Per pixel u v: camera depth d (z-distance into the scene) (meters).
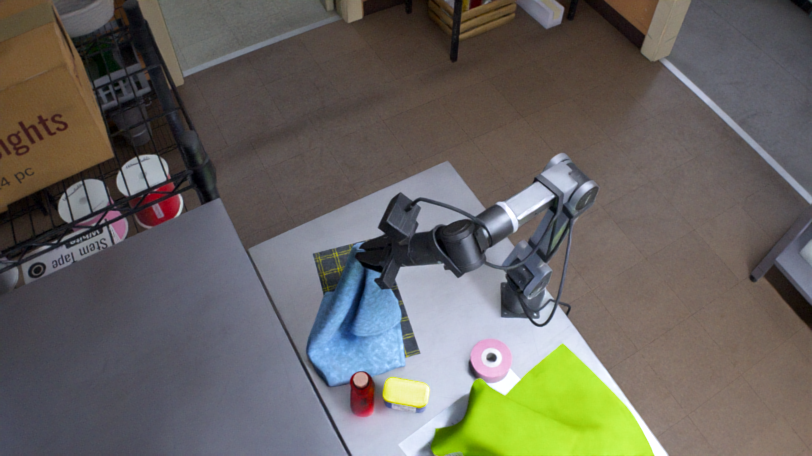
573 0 3.323
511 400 1.205
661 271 2.528
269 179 2.795
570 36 3.360
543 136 2.939
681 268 2.535
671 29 3.099
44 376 0.637
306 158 2.862
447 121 2.988
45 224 2.664
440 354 1.374
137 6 0.894
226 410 0.621
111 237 0.940
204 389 0.633
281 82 3.145
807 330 2.366
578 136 2.941
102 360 0.649
